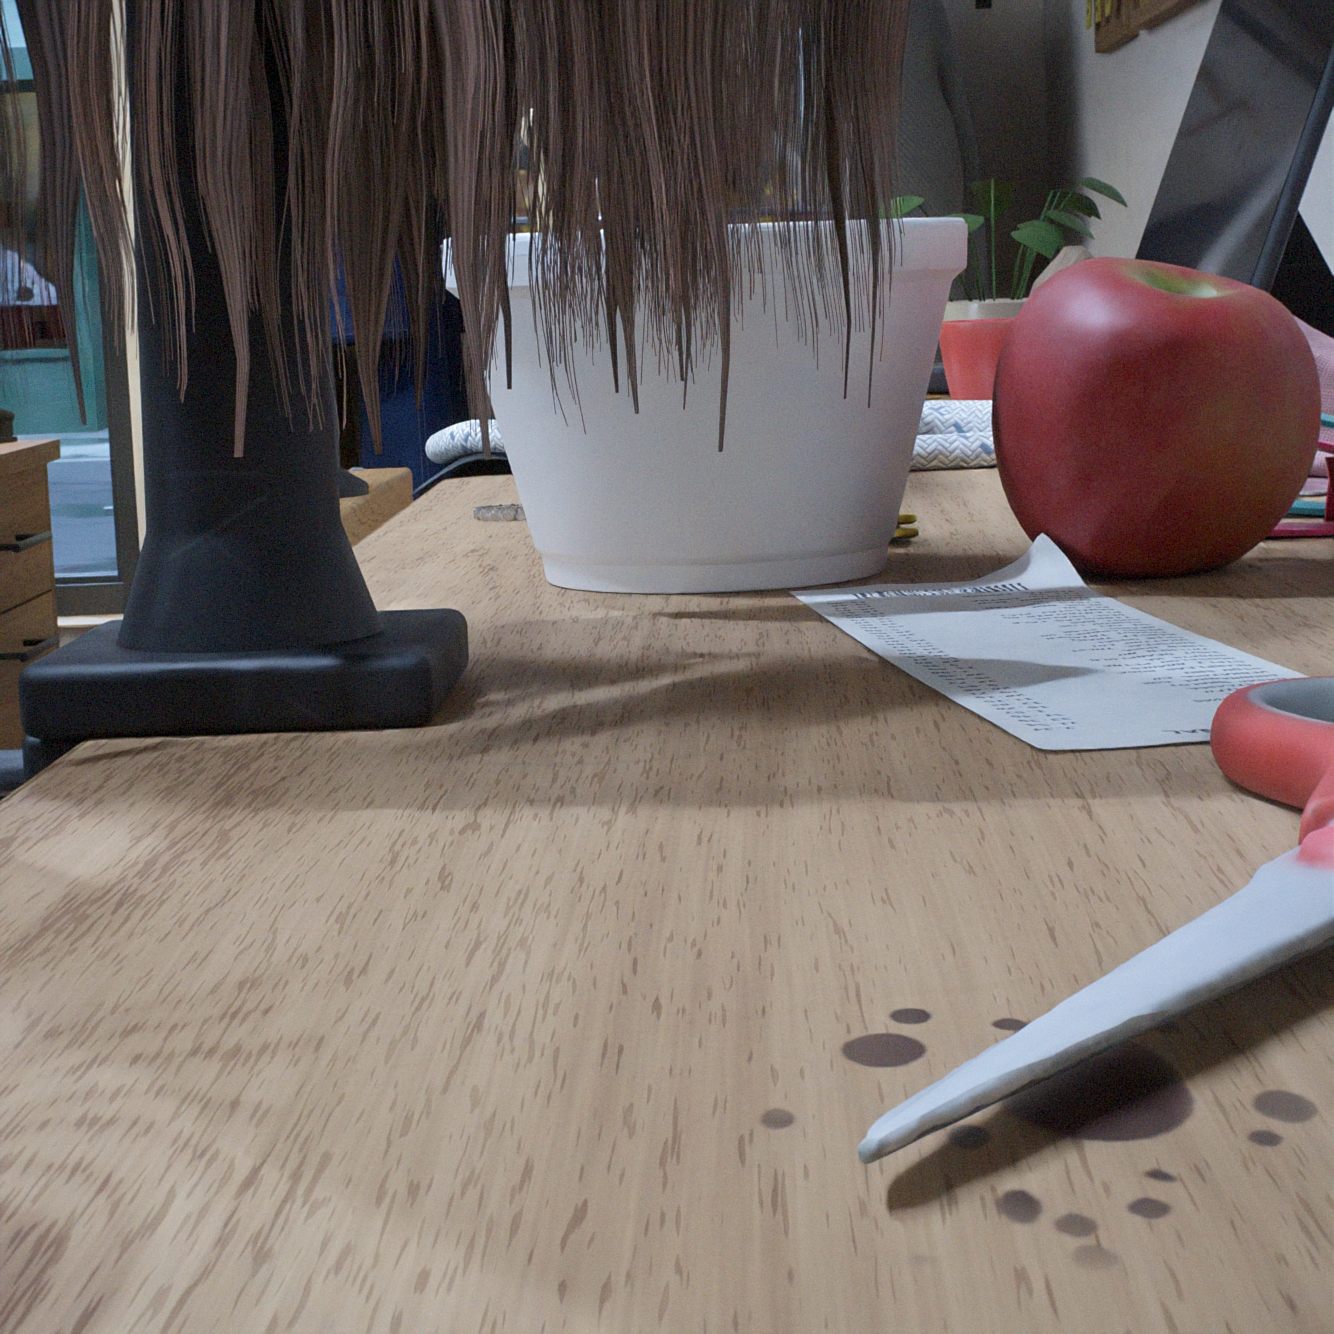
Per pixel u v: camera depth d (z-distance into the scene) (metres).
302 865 0.342
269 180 0.386
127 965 0.295
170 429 0.451
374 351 0.398
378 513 1.719
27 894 0.332
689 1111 0.237
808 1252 0.202
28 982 0.290
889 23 0.427
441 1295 0.197
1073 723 0.417
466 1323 0.191
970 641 0.507
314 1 0.388
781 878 0.324
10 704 3.665
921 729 0.421
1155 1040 0.253
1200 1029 0.255
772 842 0.344
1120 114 3.384
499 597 0.610
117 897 0.328
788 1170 0.221
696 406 0.585
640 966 0.286
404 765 0.408
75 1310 0.197
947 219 0.603
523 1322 0.191
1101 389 0.573
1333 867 0.281
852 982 0.277
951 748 0.404
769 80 0.414
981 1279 0.196
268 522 0.451
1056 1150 0.223
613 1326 0.190
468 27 0.378
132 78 0.449
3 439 3.827
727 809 0.366
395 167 0.392
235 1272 0.203
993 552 0.661
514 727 0.437
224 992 0.282
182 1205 0.218
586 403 0.593
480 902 0.318
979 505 0.782
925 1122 0.212
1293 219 1.014
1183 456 0.572
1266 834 0.338
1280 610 0.538
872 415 0.600
